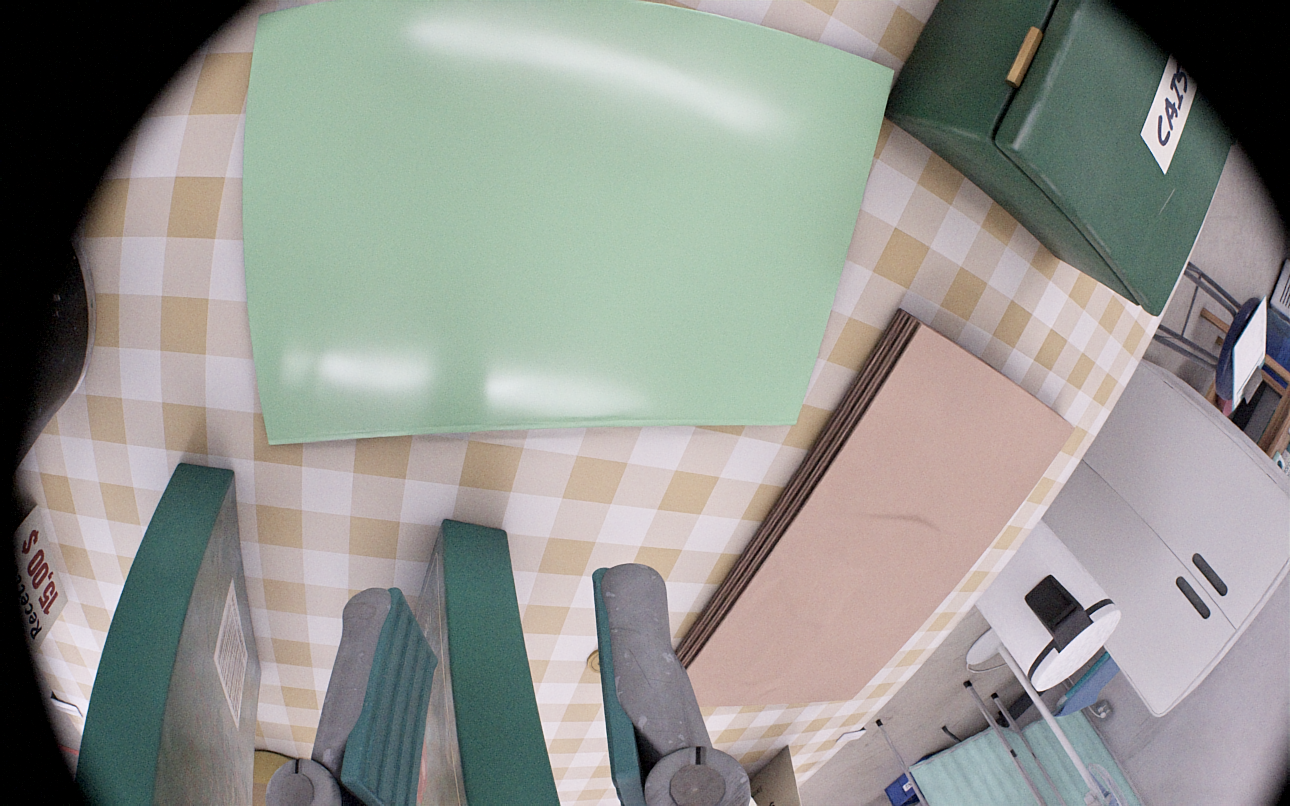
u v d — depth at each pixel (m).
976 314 0.278
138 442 0.178
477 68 0.141
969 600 0.474
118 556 0.202
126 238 0.127
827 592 0.355
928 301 0.264
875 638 0.415
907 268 0.249
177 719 0.129
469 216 0.174
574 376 0.227
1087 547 1.659
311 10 0.104
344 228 0.160
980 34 0.144
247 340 0.178
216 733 0.174
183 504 0.178
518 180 0.172
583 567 0.308
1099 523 1.612
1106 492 1.583
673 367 0.238
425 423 0.218
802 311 0.238
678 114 0.171
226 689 0.198
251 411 0.195
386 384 0.202
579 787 0.476
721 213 0.201
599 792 0.494
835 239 0.220
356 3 0.109
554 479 0.267
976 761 2.352
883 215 0.228
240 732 0.216
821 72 0.171
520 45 0.140
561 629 0.334
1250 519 1.065
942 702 2.755
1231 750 1.901
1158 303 0.203
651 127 0.172
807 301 0.235
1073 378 0.336
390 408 0.209
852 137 0.191
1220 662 2.117
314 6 0.103
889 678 0.518
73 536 0.182
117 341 0.148
